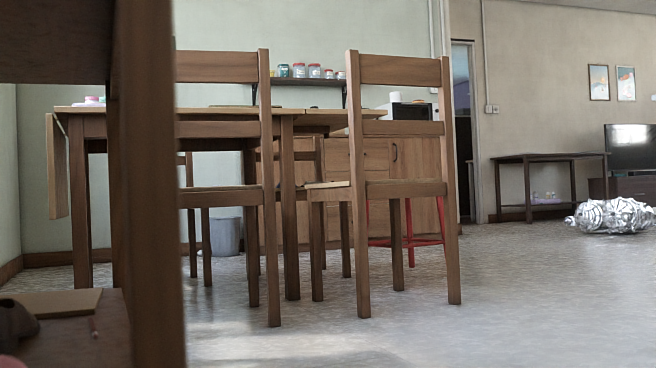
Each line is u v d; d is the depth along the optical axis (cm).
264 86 186.1
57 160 213.4
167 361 44.1
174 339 44.4
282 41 471.4
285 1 473.5
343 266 287.0
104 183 419.4
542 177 700.1
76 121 204.8
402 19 511.6
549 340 153.3
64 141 259.4
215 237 419.6
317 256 225.8
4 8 90.4
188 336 177.2
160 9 44.9
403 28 511.6
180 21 442.8
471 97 674.4
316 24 482.4
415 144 460.2
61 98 411.1
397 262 240.8
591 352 140.4
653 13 770.4
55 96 409.8
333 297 233.7
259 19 465.1
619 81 749.6
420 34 517.5
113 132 146.9
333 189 207.6
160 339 44.0
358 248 191.6
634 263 288.0
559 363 133.1
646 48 770.2
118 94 141.3
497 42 683.5
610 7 736.6
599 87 737.0
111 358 79.0
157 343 43.9
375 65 197.4
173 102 45.0
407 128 201.8
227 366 143.5
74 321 105.5
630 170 751.9
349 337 167.2
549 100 708.1
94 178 417.1
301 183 425.3
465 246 414.6
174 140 44.9
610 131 701.9
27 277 346.4
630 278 244.2
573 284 236.8
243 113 222.5
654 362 130.0
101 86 421.0
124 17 43.9
